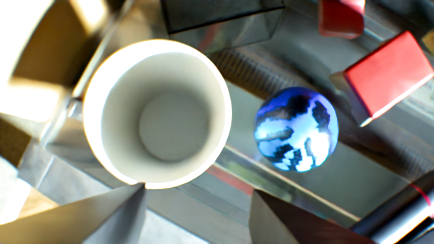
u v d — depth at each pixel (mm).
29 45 269
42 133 379
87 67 401
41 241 60
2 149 377
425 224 315
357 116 342
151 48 251
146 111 345
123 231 86
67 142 455
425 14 529
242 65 575
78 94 417
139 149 324
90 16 337
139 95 318
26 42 263
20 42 256
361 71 309
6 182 375
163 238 351
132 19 454
